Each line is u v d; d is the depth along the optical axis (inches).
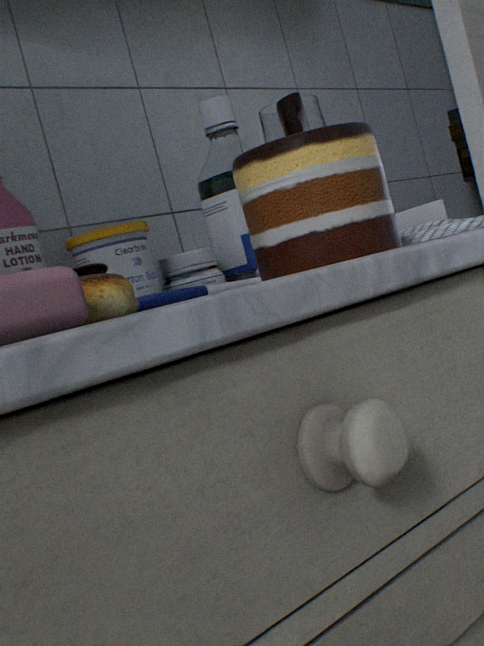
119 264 32.08
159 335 13.37
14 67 36.11
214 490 14.33
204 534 14.02
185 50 43.68
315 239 19.08
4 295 13.03
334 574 16.15
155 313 13.42
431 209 39.66
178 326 13.69
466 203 62.08
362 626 16.56
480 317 21.61
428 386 19.43
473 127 49.43
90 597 12.32
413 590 17.91
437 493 19.02
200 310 14.08
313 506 16.03
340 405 17.07
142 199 40.04
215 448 14.49
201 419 14.37
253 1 48.23
